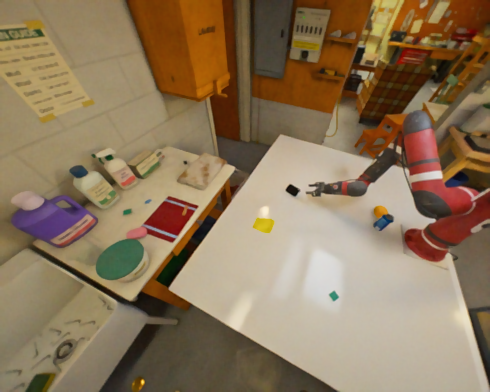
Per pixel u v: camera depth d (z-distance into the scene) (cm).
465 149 157.3
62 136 79.7
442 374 66.2
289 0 157.9
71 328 86.0
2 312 71.3
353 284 85.5
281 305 78.3
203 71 104.0
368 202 120.6
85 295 95.3
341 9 155.7
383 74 289.2
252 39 197.2
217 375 116.3
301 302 79.4
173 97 128.3
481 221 73.5
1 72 60.1
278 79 214.9
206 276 84.6
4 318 72.4
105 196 91.9
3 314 71.7
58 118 76.6
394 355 69.1
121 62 91.5
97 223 89.6
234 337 129.4
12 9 58.3
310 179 132.8
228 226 103.0
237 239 97.9
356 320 76.0
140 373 115.1
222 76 121.7
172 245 84.0
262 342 69.7
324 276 87.3
